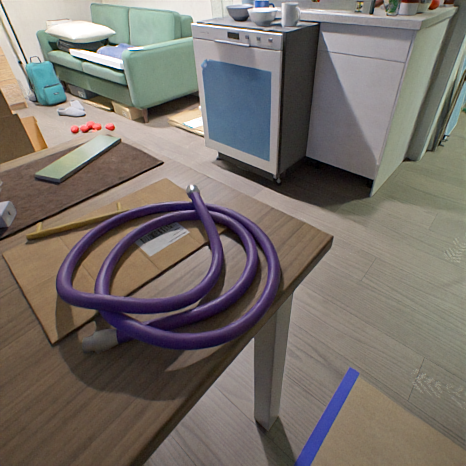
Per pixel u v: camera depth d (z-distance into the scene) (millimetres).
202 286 401
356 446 898
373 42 1454
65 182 634
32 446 288
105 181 635
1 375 339
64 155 727
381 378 1044
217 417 960
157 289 426
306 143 1983
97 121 2840
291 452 889
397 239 1571
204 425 944
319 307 1265
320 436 917
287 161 1880
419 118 2062
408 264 1439
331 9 1538
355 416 957
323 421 947
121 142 777
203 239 498
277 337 620
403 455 881
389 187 1939
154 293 420
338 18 1486
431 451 887
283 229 519
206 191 609
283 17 1479
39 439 292
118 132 2642
